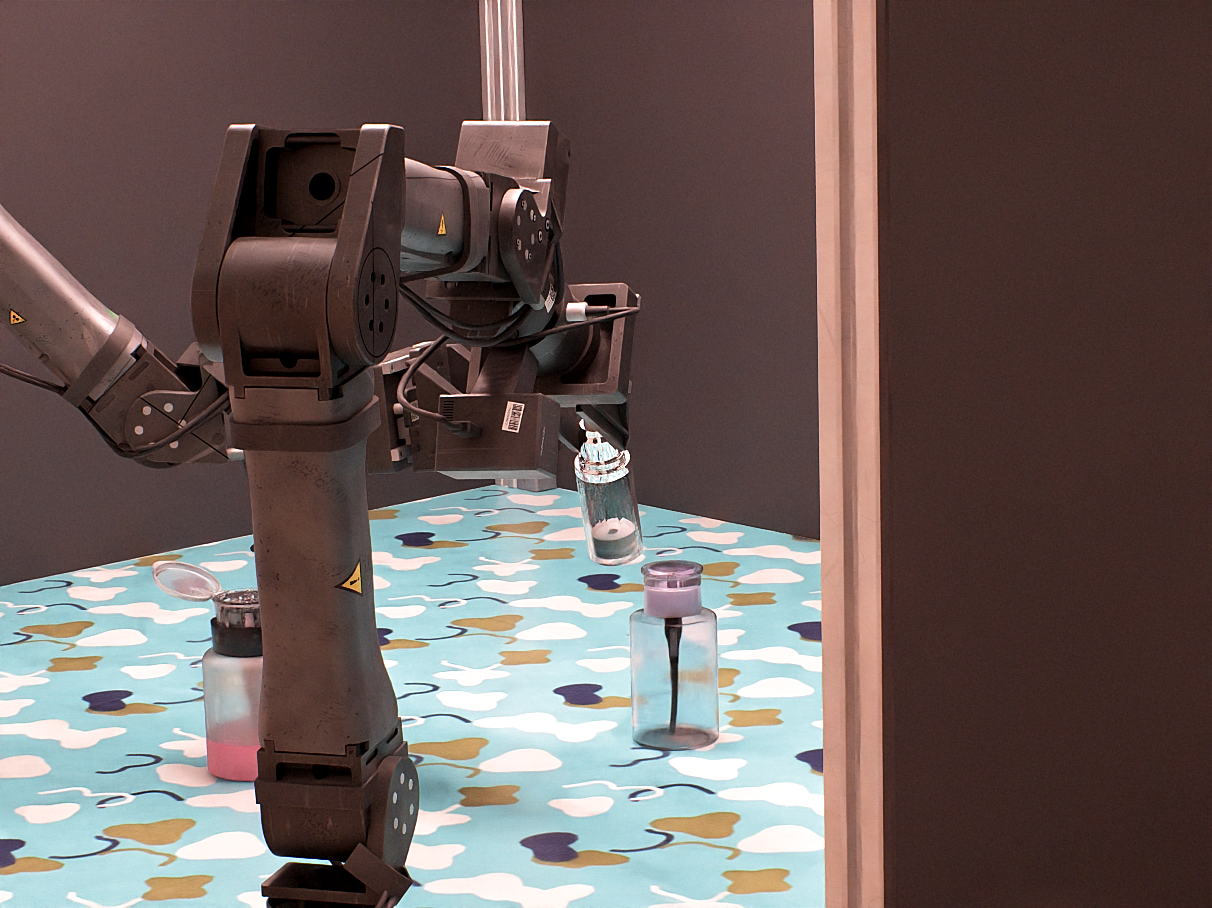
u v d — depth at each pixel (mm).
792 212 2656
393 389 1974
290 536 1521
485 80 2884
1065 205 1124
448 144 2872
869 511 1088
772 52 2644
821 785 1992
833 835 1126
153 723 2176
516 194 1727
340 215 1540
